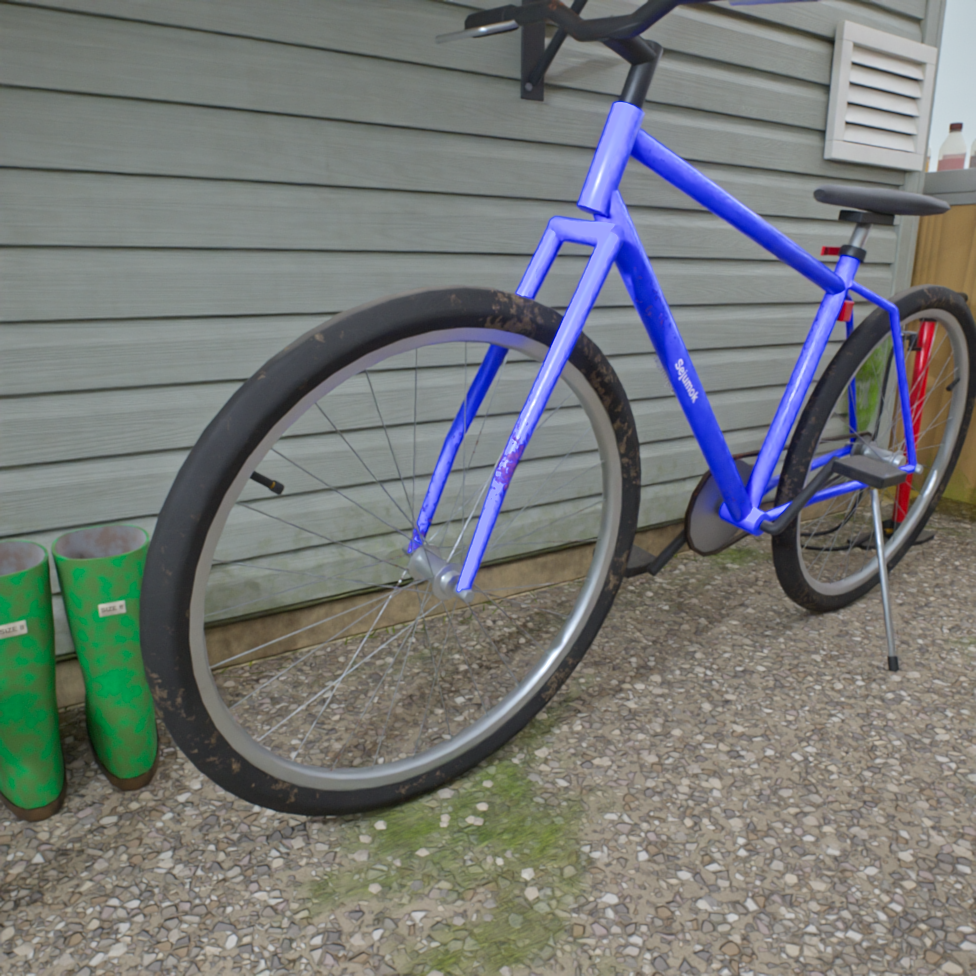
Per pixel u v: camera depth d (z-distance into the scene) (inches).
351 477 55.54
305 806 35.92
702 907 33.93
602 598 44.16
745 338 74.47
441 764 41.19
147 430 47.47
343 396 53.85
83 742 45.60
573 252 61.49
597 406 38.67
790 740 46.32
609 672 54.22
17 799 38.61
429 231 54.52
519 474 63.69
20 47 39.84
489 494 34.28
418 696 51.00
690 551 77.94
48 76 40.77
